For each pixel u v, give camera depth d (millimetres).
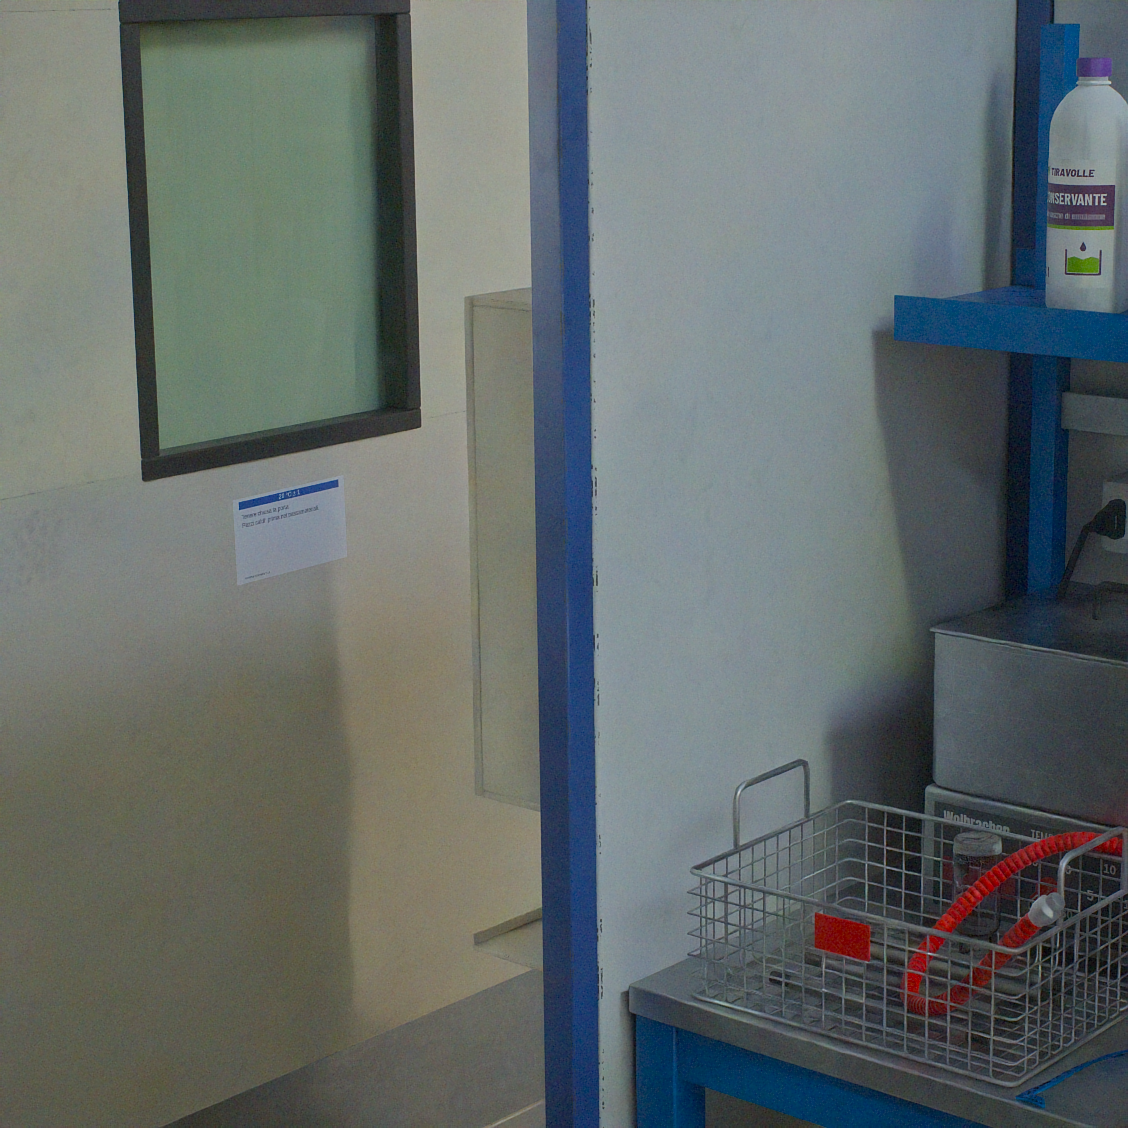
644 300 2514
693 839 2684
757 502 2689
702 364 2592
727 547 2662
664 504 2577
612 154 2451
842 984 2458
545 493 2478
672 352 2555
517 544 2583
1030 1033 2369
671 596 2605
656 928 2658
